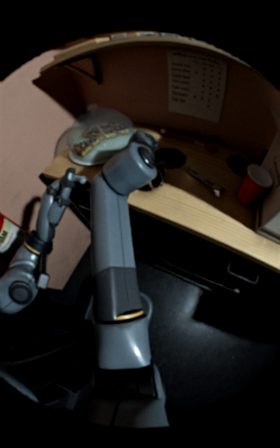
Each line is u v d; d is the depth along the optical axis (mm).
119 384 111
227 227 362
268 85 141
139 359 141
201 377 766
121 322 166
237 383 619
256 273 395
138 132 327
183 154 486
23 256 242
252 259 335
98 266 196
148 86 441
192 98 411
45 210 248
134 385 109
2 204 517
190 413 506
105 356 141
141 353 145
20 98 334
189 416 460
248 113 340
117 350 142
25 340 998
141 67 364
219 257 442
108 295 177
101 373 127
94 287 192
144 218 739
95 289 189
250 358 738
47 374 201
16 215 610
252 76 169
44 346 330
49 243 275
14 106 337
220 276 797
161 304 1090
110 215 225
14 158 483
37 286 204
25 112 406
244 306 866
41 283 209
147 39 122
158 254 901
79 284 1221
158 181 438
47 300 1176
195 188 425
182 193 421
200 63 255
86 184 288
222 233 357
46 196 245
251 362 710
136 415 51
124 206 262
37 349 292
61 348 365
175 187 433
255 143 424
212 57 196
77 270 1277
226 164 459
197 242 434
